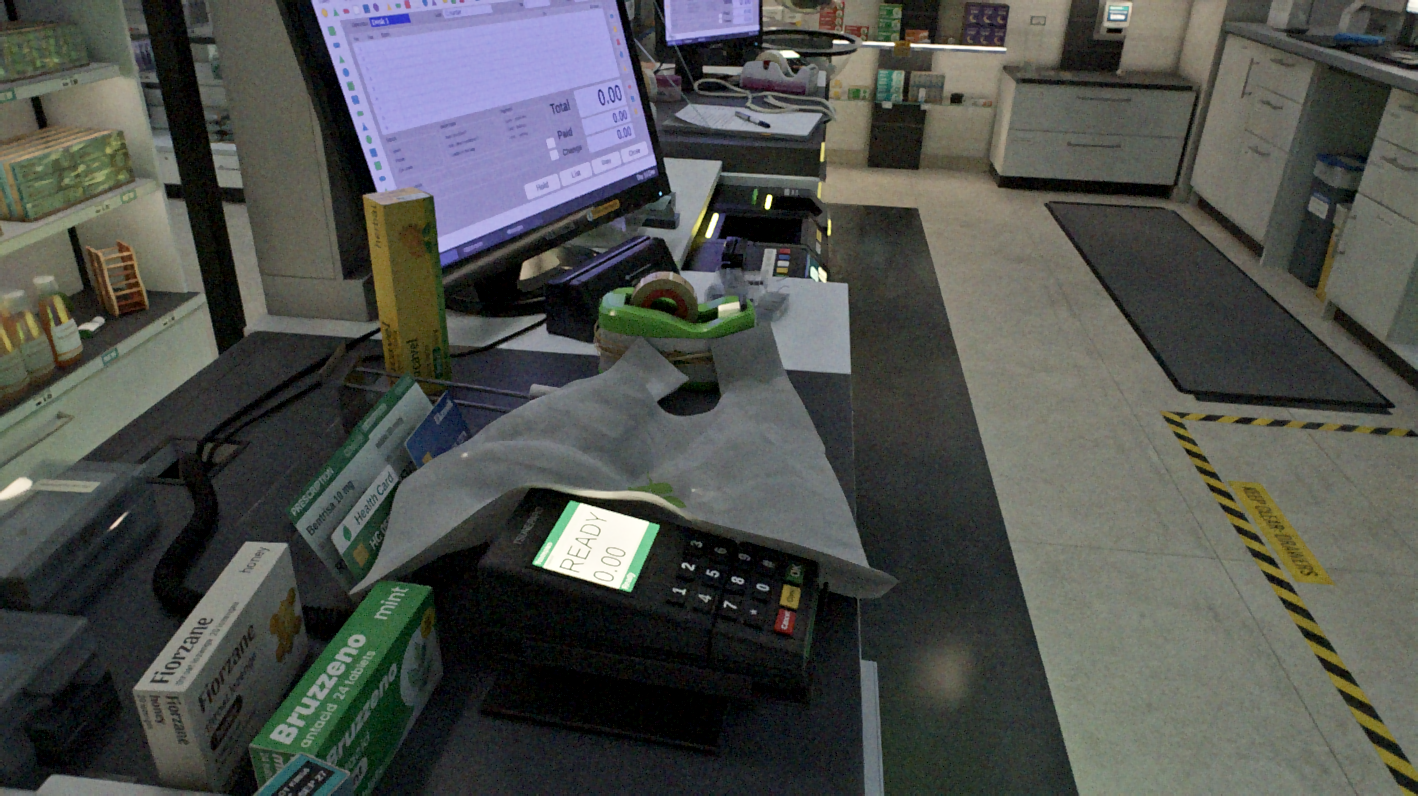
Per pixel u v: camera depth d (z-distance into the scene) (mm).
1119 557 2383
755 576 523
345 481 630
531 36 1041
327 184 935
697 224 1464
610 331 863
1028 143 5310
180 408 824
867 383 3208
